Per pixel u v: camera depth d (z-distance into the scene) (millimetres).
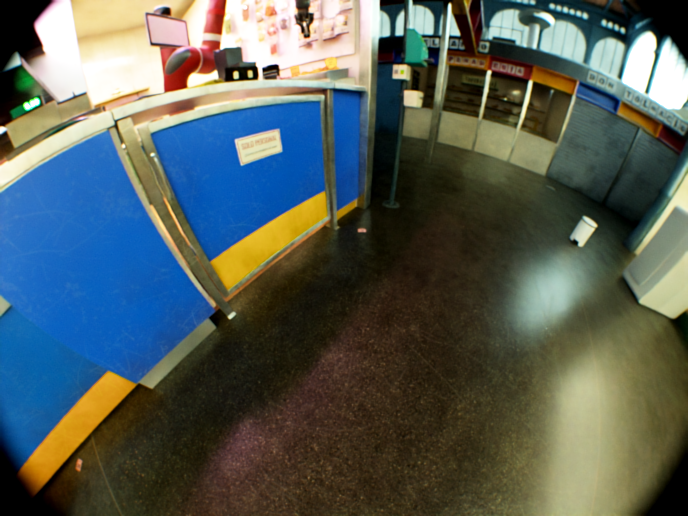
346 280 1028
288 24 817
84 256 281
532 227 1481
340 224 1412
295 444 498
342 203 1382
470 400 577
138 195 382
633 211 2094
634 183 1837
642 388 341
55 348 240
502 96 3891
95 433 328
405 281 1019
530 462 360
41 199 150
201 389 597
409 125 4711
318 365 710
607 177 2300
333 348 762
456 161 3027
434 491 370
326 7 661
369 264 1113
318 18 710
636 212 2039
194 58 478
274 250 995
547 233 1421
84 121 177
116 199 321
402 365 704
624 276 923
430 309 889
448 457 445
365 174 1372
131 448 354
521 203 1882
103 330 357
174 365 642
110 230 330
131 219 375
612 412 352
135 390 527
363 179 1408
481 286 980
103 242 321
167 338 580
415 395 616
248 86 483
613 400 386
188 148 459
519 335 746
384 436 520
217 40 520
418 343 768
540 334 731
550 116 3216
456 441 480
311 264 1115
